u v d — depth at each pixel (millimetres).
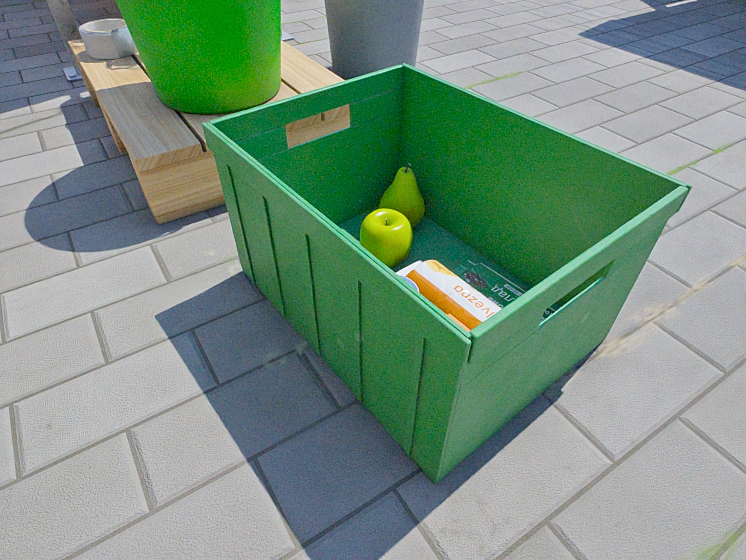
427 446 435
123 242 728
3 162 899
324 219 402
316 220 404
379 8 1022
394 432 485
